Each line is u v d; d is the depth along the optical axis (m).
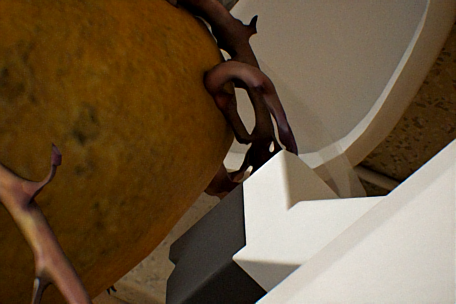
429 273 0.059
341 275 0.066
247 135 0.140
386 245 0.064
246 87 0.143
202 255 0.113
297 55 0.483
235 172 0.162
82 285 0.106
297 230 0.099
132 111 0.125
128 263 0.133
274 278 0.102
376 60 0.467
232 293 0.109
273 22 0.476
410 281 0.060
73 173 0.120
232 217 0.115
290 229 0.101
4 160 0.116
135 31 0.129
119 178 0.124
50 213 0.120
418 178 0.069
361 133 0.487
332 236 0.092
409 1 0.441
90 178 0.122
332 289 0.065
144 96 0.127
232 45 0.144
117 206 0.125
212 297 0.109
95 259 0.126
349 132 0.500
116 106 0.124
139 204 0.128
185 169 0.132
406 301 0.059
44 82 0.119
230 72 0.136
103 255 0.127
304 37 0.475
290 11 0.469
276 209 0.108
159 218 0.132
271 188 0.113
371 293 0.062
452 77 0.567
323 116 0.500
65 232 0.122
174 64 0.132
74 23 0.124
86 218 0.123
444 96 0.577
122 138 0.124
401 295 0.059
